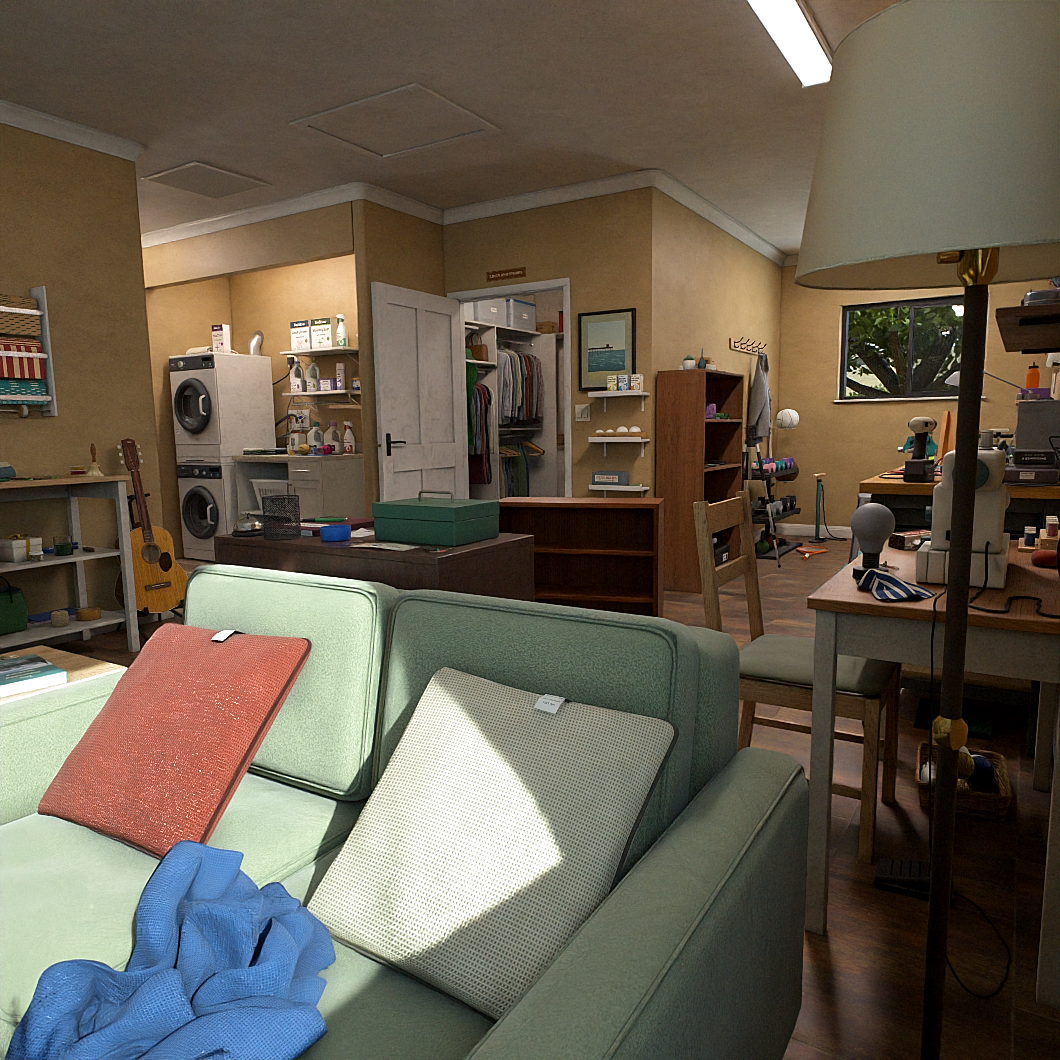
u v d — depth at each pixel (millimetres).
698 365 5198
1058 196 724
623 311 5155
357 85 3660
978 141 742
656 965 754
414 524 1827
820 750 1656
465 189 5279
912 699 3147
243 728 1320
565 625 1199
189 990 855
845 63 859
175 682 1401
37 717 1471
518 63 3464
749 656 2175
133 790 1286
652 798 1104
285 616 1473
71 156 4101
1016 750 2647
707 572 2112
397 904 973
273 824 1349
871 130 814
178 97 3762
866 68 823
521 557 1908
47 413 4024
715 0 2973
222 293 7149
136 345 4460
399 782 1099
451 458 5892
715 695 1162
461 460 6005
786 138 4424
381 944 975
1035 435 2628
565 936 894
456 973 908
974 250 888
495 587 1820
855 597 1607
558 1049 643
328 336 6359
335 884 1054
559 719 1075
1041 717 2326
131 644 3986
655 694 1111
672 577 5271
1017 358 6670
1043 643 1428
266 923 975
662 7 3018
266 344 7036
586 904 915
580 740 1035
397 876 995
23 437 3986
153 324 6606
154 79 3567
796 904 1164
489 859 962
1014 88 728
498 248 5631
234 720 1321
